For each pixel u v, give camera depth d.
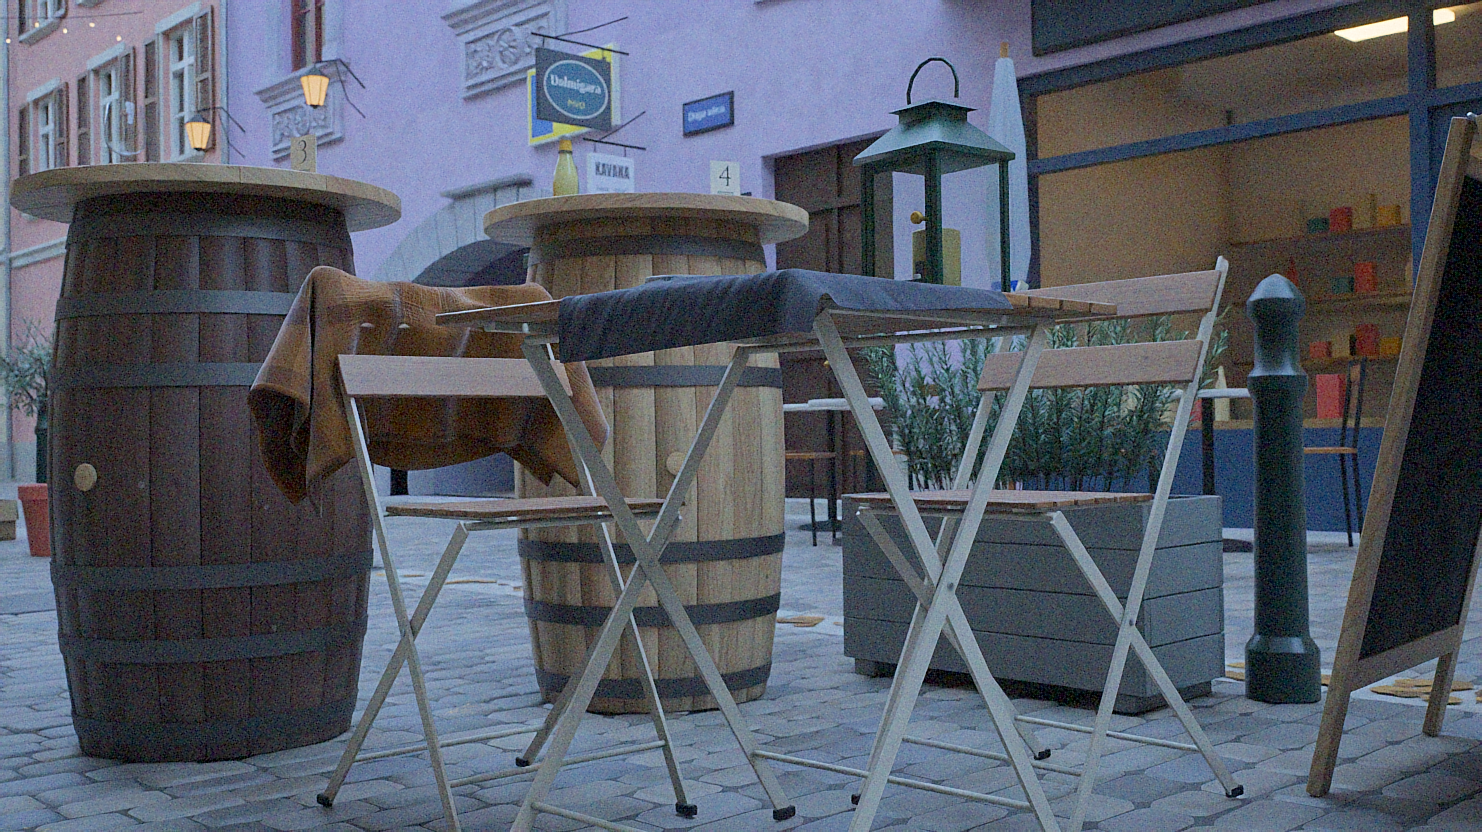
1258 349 3.014
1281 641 2.957
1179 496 3.104
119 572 2.532
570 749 2.619
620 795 2.301
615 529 2.911
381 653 3.830
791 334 2.033
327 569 2.674
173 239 2.566
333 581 2.692
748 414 3.000
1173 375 2.132
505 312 1.673
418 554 7.116
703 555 2.928
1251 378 3.011
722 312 1.416
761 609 3.046
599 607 2.927
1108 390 3.016
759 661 3.072
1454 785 2.261
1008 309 1.669
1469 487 2.458
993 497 2.044
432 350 2.273
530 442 2.420
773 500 3.070
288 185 2.555
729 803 2.217
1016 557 3.048
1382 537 2.153
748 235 3.090
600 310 1.546
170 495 2.525
